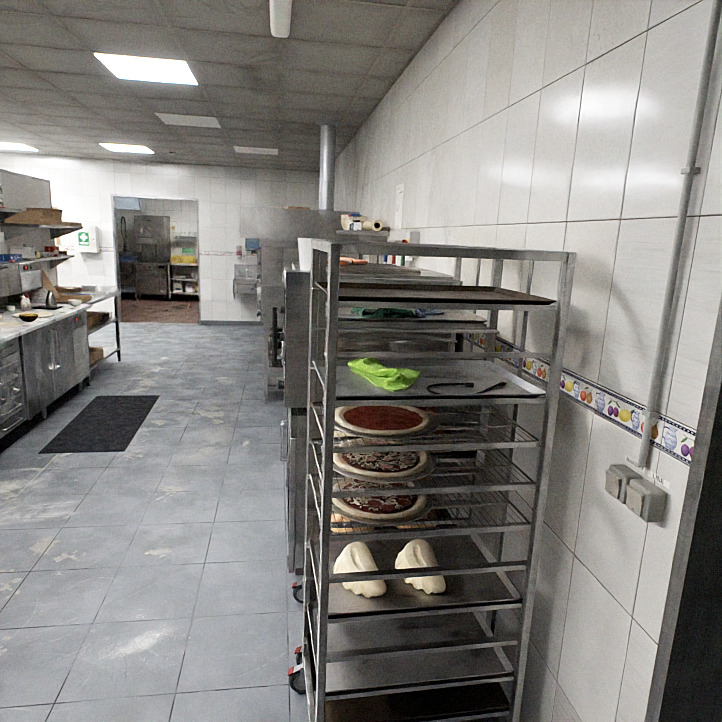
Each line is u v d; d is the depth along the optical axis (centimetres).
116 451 414.6
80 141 732.4
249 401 551.5
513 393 146.9
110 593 254.3
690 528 109.0
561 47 161.1
